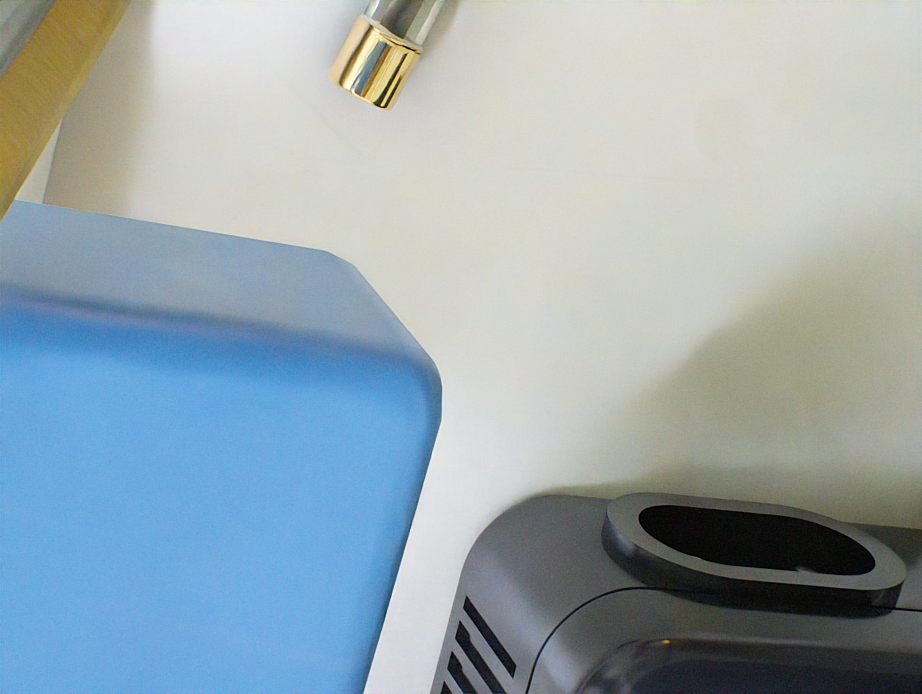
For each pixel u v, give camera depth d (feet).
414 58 0.758
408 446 0.408
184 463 0.396
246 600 0.407
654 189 0.819
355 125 0.780
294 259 0.435
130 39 0.748
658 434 0.851
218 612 0.407
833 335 0.859
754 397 0.858
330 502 0.406
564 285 0.821
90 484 0.392
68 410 0.387
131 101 0.755
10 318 0.381
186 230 0.434
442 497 0.834
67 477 0.390
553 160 0.804
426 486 0.831
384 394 0.403
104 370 0.387
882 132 0.837
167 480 0.396
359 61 0.753
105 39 0.261
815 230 0.843
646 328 0.836
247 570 0.406
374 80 0.754
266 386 0.396
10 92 0.204
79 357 0.385
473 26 0.780
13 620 0.396
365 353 0.404
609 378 0.838
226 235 0.438
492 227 0.806
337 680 0.418
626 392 0.842
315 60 0.768
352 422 0.402
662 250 0.828
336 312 0.415
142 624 0.403
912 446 0.885
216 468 0.398
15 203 0.423
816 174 0.835
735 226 0.833
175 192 0.769
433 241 0.801
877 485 0.886
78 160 0.756
